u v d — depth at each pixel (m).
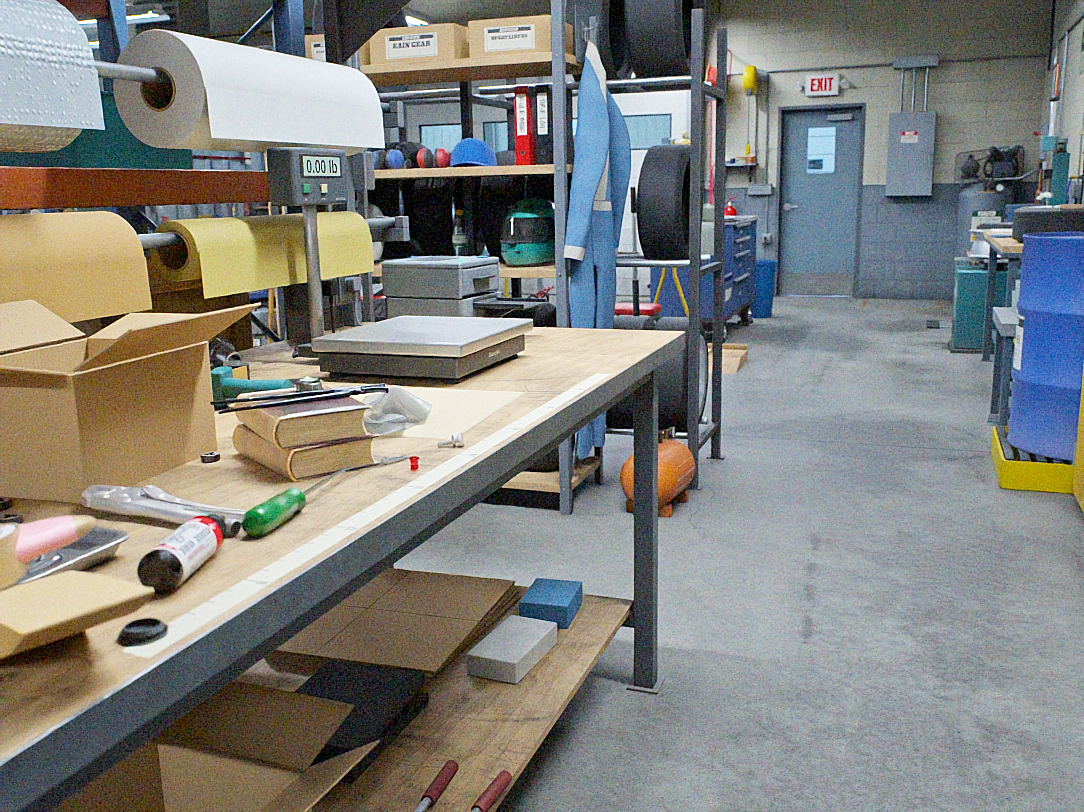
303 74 2.007
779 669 2.619
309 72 2.033
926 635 2.797
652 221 4.045
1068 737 2.271
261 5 12.896
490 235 4.322
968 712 2.387
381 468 1.264
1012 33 10.025
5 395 1.145
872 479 4.280
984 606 2.979
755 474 4.391
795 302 10.774
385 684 1.998
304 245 2.091
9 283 1.393
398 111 2.467
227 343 2.006
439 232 4.398
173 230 1.795
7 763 0.626
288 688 2.119
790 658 2.678
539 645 2.210
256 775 1.462
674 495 3.838
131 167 2.179
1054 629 2.817
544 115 3.728
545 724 1.954
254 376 1.929
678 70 3.975
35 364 1.313
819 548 3.482
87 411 1.136
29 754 0.642
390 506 1.108
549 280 12.038
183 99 1.734
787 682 2.549
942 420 5.310
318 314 2.049
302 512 1.095
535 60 3.580
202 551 0.917
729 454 4.728
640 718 2.392
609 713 2.417
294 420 1.207
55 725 0.665
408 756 1.854
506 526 3.781
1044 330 4.040
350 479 1.218
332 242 2.190
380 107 2.440
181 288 2.266
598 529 3.725
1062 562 3.308
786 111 11.009
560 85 3.564
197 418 1.328
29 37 1.364
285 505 1.053
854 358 7.248
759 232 11.276
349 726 1.843
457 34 3.789
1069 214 5.193
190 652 0.783
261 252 1.955
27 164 2.076
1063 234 4.356
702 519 3.812
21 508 1.131
